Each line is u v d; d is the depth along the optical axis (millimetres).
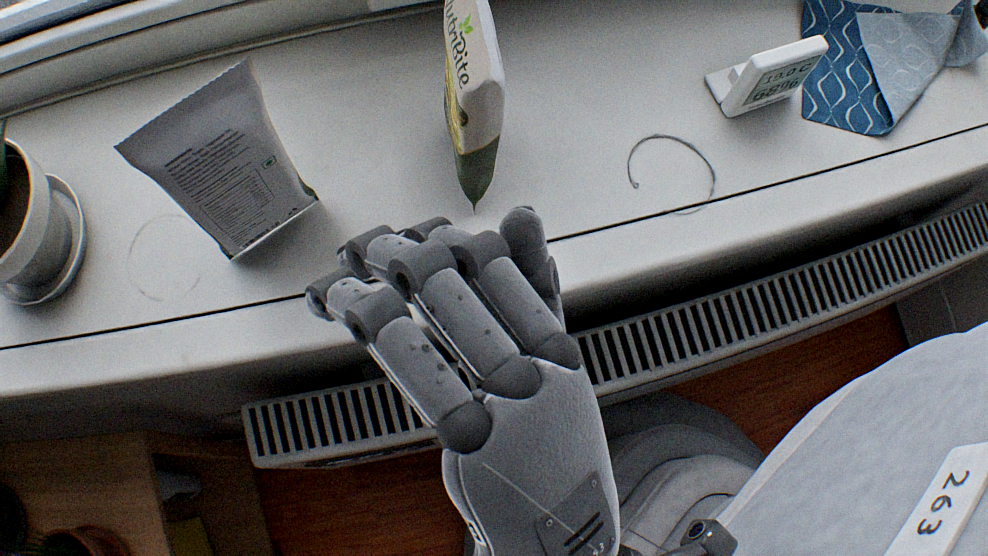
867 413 387
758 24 567
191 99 291
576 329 885
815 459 388
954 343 371
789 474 397
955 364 345
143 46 475
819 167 516
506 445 211
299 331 433
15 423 696
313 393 668
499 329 232
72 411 675
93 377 400
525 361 227
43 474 633
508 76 524
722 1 574
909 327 1339
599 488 235
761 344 746
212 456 908
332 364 701
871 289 761
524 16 548
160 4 452
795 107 536
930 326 1263
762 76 469
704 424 1102
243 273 444
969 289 1131
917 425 319
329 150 487
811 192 506
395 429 656
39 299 400
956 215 813
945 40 551
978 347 340
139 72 494
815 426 431
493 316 247
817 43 473
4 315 406
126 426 847
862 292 759
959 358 348
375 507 1158
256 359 425
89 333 414
